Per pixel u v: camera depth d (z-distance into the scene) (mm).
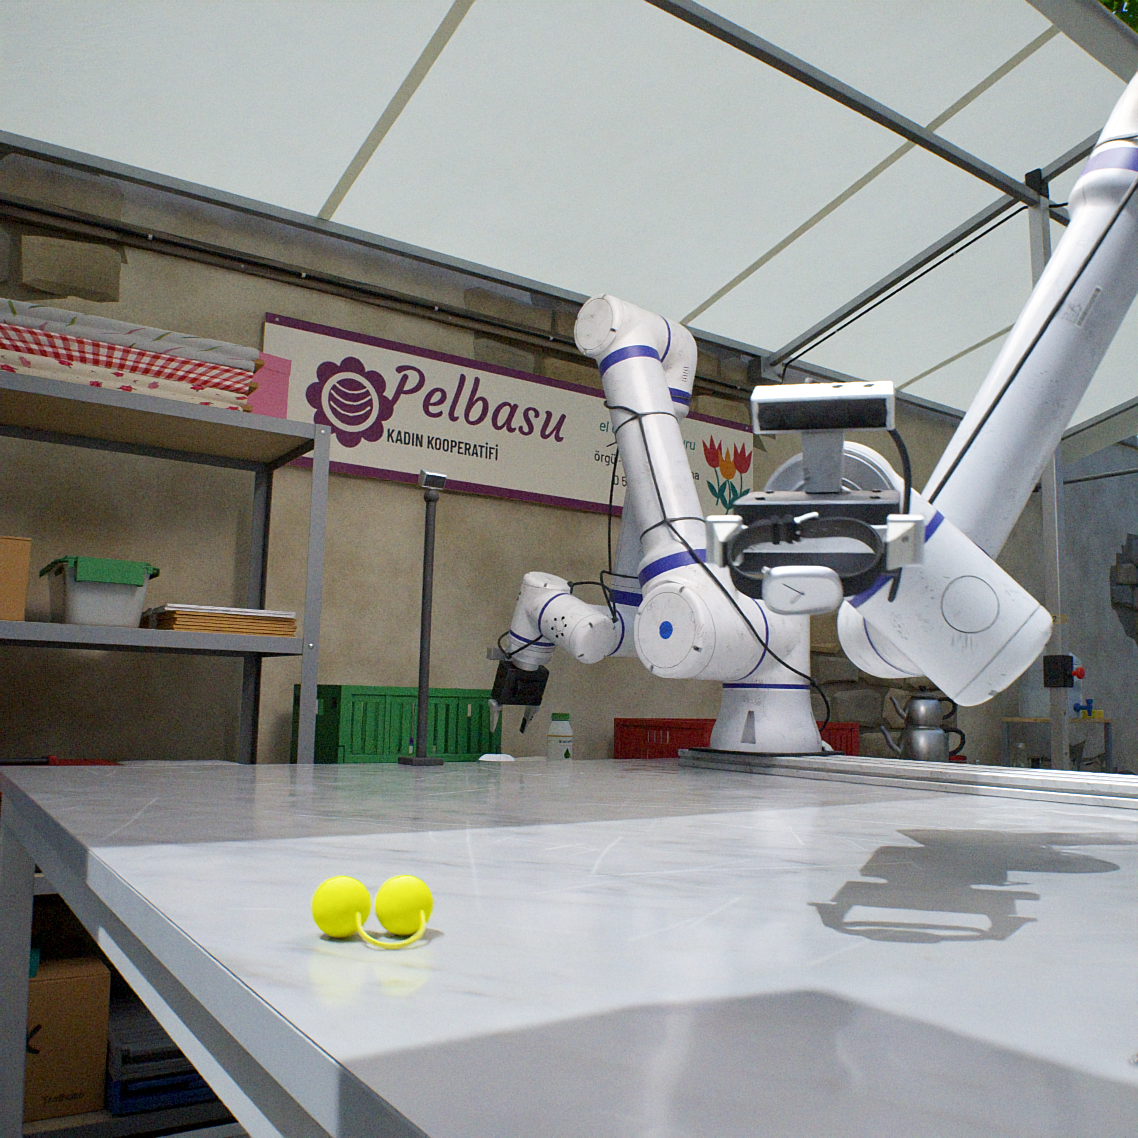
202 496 2373
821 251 2927
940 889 660
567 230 2704
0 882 1346
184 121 2180
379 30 2004
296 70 2080
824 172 2586
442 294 2807
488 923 538
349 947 477
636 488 1772
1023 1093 308
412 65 2099
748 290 3082
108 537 2245
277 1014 378
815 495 636
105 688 2216
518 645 2008
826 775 1588
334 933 489
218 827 874
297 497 2513
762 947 498
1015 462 880
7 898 1349
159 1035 1846
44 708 2140
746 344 3371
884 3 2084
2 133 2119
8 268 2180
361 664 2576
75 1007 1751
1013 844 879
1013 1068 330
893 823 1027
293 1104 384
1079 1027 373
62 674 2166
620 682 3046
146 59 2007
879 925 550
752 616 1694
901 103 2374
